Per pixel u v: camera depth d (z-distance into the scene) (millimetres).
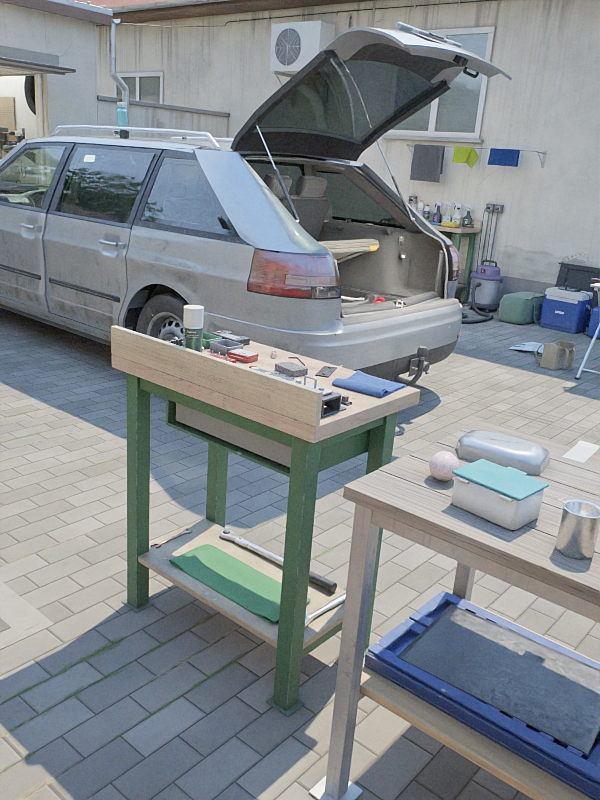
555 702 1503
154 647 2100
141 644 2109
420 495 1391
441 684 1531
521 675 1577
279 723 1852
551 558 1196
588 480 1522
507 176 7673
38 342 5203
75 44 8106
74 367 4683
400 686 1574
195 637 2157
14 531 2665
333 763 1615
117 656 2051
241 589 2077
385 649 1629
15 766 1665
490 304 7594
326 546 2727
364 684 1575
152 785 1643
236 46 9729
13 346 5054
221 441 1947
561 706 1493
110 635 2137
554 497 1427
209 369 1785
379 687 1570
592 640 2287
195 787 1646
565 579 1146
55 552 2549
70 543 2614
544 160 7388
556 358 5492
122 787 1632
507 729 1426
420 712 1506
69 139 4727
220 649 2113
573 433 4163
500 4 7372
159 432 3709
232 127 10059
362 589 1459
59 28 7920
